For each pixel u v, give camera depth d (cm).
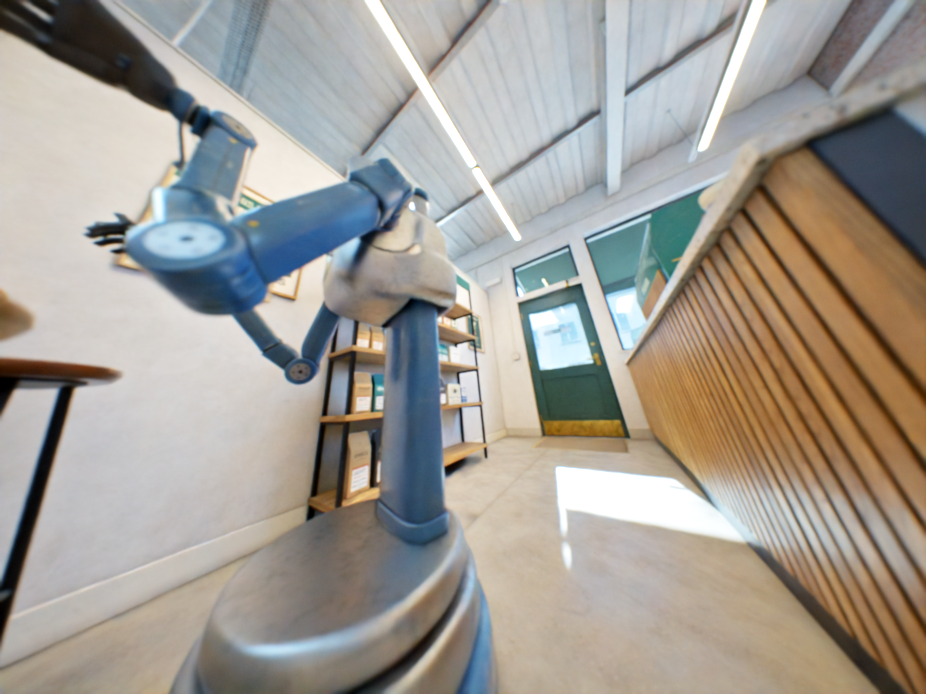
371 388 136.1
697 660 46.7
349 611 33.7
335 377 144.5
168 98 41.0
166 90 40.3
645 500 113.7
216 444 95.4
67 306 75.7
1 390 42.1
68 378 47.7
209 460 92.7
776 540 54.5
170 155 106.4
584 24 191.9
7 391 42.5
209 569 84.9
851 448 29.3
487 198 352.0
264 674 27.9
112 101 95.7
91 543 69.2
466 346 300.1
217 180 38.0
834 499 34.3
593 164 311.6
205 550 85.2
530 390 326.5
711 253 45.8
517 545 86.9
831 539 37.4
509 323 374.1
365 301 64.8
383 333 161.9
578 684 44.4
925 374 20.4
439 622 37.6
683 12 189.1
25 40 33.9
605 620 56.2
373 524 58.2
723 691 41.8
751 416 49.3
